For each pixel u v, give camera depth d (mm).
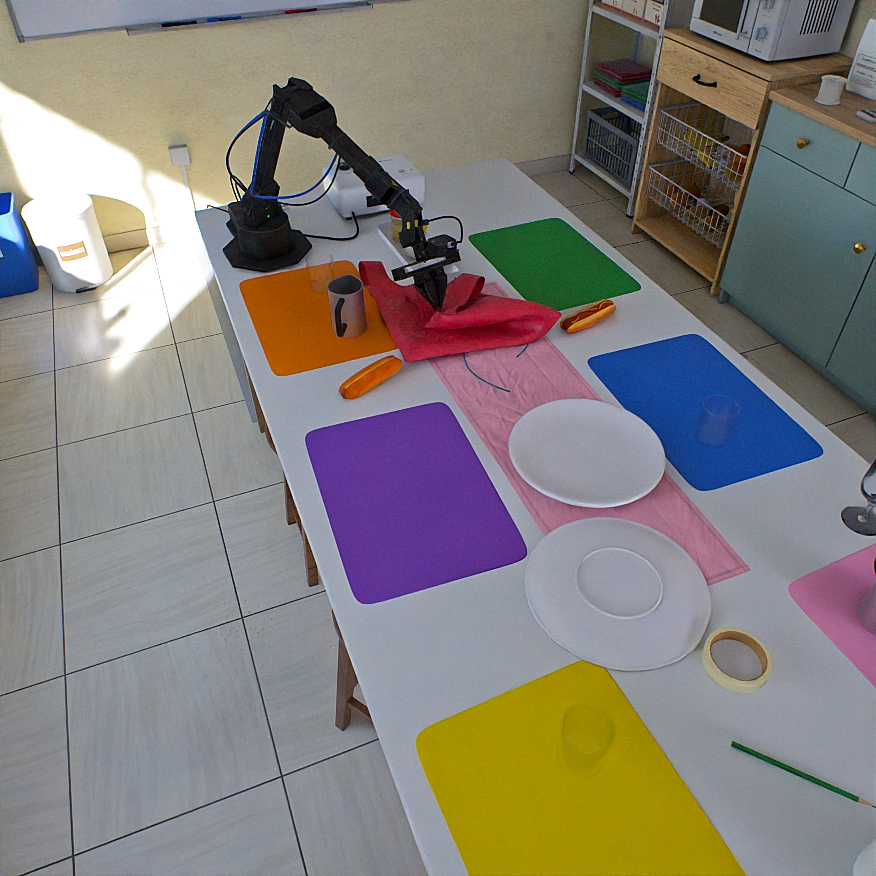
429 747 905
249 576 2049
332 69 3278
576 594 1050
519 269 1756
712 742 909
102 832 1553
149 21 2881
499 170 2186
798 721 928
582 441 1300
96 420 2538
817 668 983
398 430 1336
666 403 1389
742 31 2618
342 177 1934
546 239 1866
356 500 1210
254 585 2027
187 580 2039
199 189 3390
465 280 1610
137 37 2913
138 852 1525
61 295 3138
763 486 1231
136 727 1726
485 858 812
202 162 3319
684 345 1526
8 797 1606
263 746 1693
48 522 2196
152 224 3409
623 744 907
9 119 2921
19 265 3060
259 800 1603
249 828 1561
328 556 1127
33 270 3132
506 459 1280
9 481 2322
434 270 1533
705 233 3362
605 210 3707
